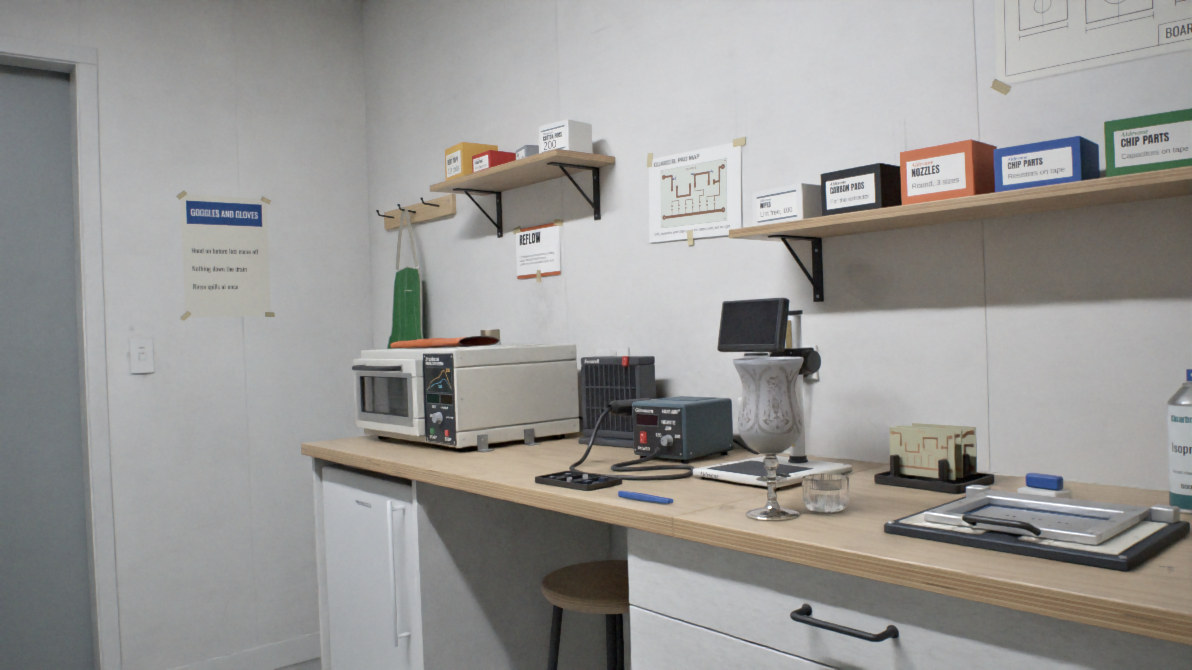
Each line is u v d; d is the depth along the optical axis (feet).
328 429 10.669
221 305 9.849
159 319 9.415
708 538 4.102
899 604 3.470
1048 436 4.839
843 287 5.829
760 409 4.091
